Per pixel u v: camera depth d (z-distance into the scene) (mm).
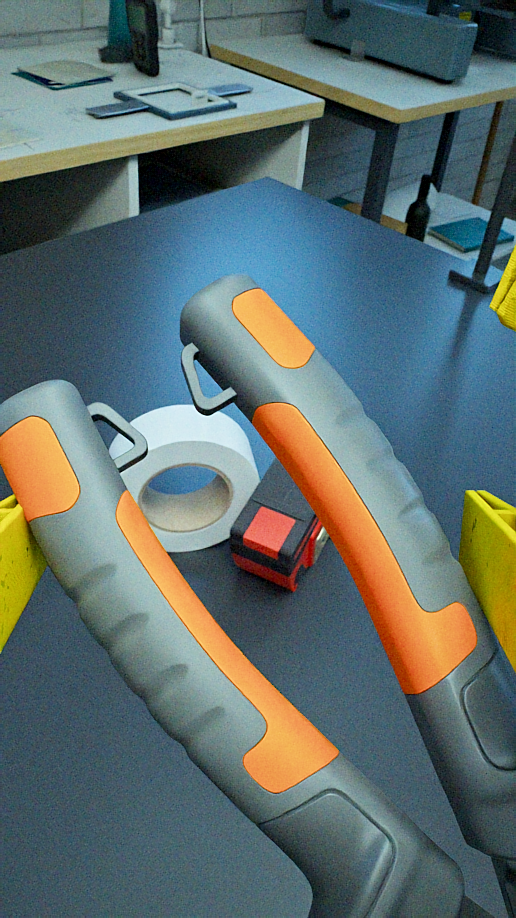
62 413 138
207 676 127
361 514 137
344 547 142
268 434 147
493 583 133
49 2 1487
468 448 709
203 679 127
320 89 1559
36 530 136
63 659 495
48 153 1043
